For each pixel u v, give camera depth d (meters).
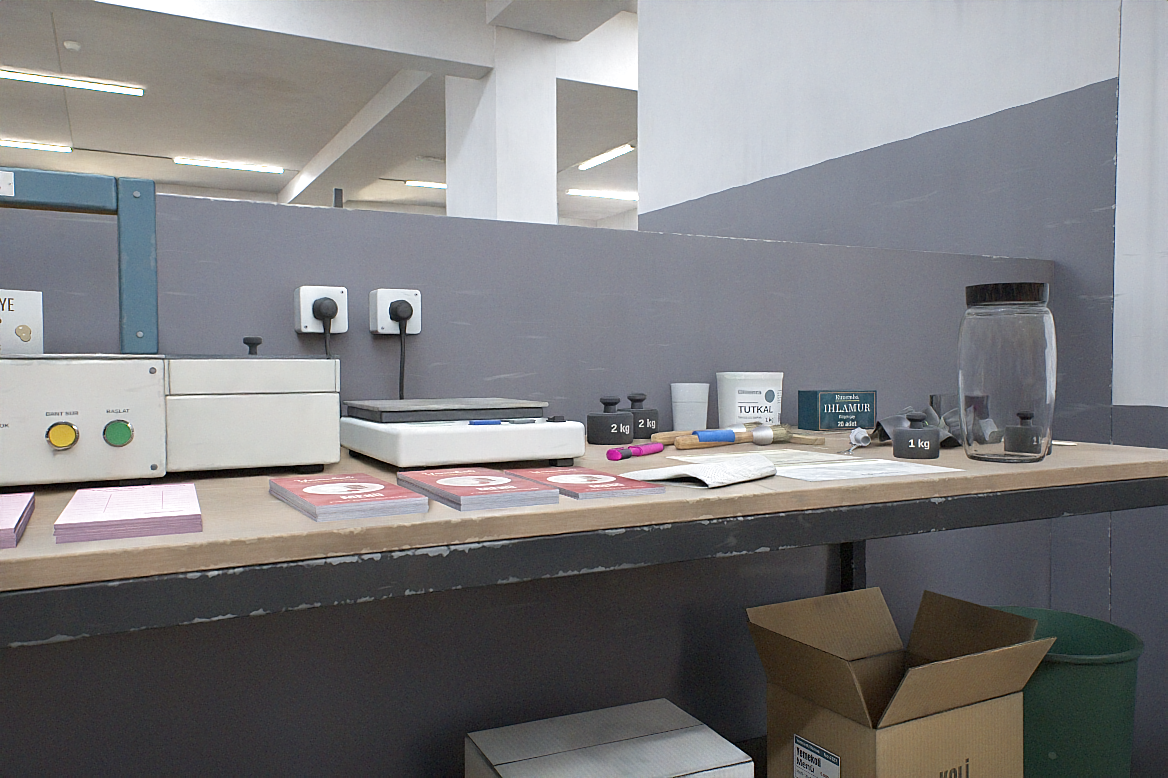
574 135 9.307
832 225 3.020
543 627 1.687
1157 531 2.111
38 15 6.188
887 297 2.065
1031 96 2.376
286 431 1.097
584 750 1.247
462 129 6.145
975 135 2.526
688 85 3.755
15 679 1.310
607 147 9.828
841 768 1.396
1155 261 2.105
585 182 11.731
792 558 1.956
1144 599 2.140
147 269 1.096
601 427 1.495
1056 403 2.323
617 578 1.758
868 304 2.040
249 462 1.079
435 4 5.443
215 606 0.705
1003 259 2.237
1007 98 2.438
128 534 0.718
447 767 1.608
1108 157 2.199
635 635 1.780
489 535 0.808
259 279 1.444
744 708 1.906
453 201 6.330
